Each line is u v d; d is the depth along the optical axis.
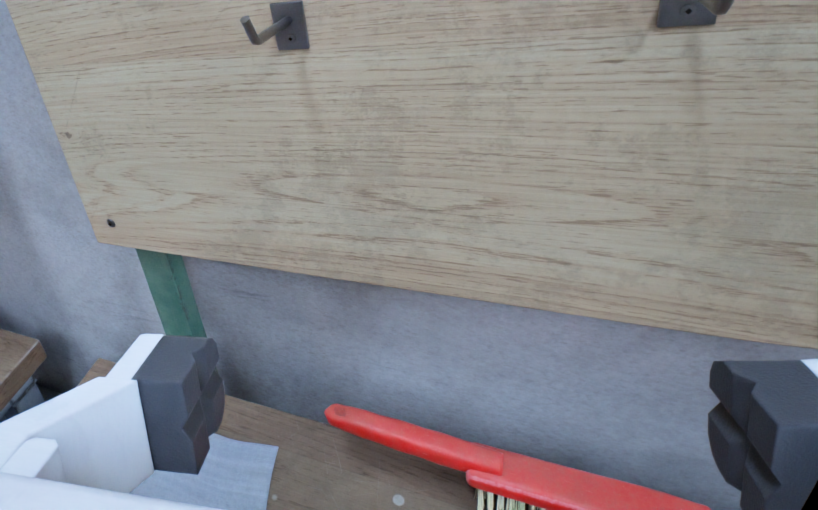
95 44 0.450
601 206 0.327
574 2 0.283
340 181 0.405
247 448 0.579
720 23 0.259
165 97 0.444
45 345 0.980
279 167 0.425
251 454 0.572
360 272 0.439
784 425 0.063
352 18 0.342
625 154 0.307
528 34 0.300
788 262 0.294
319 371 0.668
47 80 0.498
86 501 0.059
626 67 0.286
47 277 0.858
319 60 0.366
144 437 0.095
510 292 0.384
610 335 0.467
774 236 0.292
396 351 0.592
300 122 0.396
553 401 0.529
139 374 0.096
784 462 0.064
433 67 0.333
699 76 0.274
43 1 0.454
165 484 0.566
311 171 0.413
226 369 0.756
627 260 0.335
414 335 0.569
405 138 0.365
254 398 0.760
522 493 0.430
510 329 0.511
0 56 0.655
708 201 0.299
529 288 0.376
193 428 0.096
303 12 0.353
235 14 0.378
